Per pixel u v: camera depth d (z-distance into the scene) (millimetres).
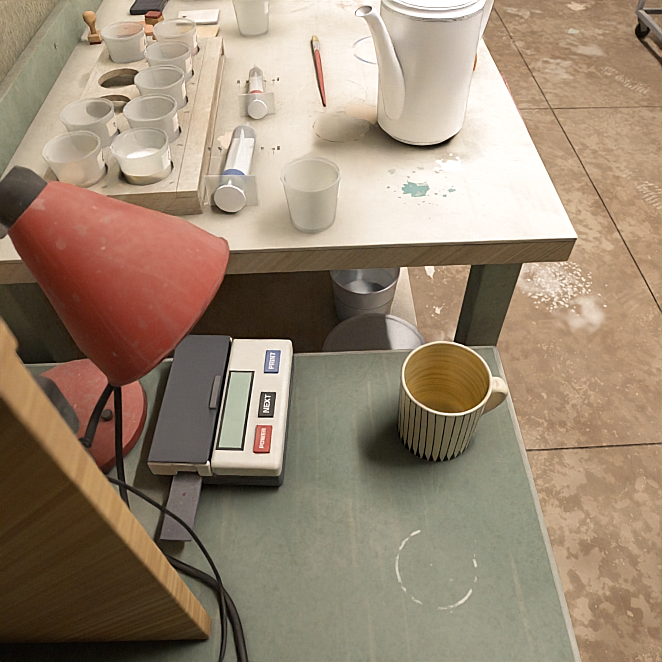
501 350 1635
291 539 555
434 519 565
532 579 526
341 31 934
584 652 1139
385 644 494
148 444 623
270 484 579
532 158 696
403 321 1111
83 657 490
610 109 2463
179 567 533
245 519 568
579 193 2088
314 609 514
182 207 628
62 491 256
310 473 599
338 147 717
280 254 607
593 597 1207
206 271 404
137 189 615
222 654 487
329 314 1349
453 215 629
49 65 826
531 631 498
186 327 391
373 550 547
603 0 3239
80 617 429
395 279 1294
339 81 825
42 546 309
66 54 885
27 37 797
